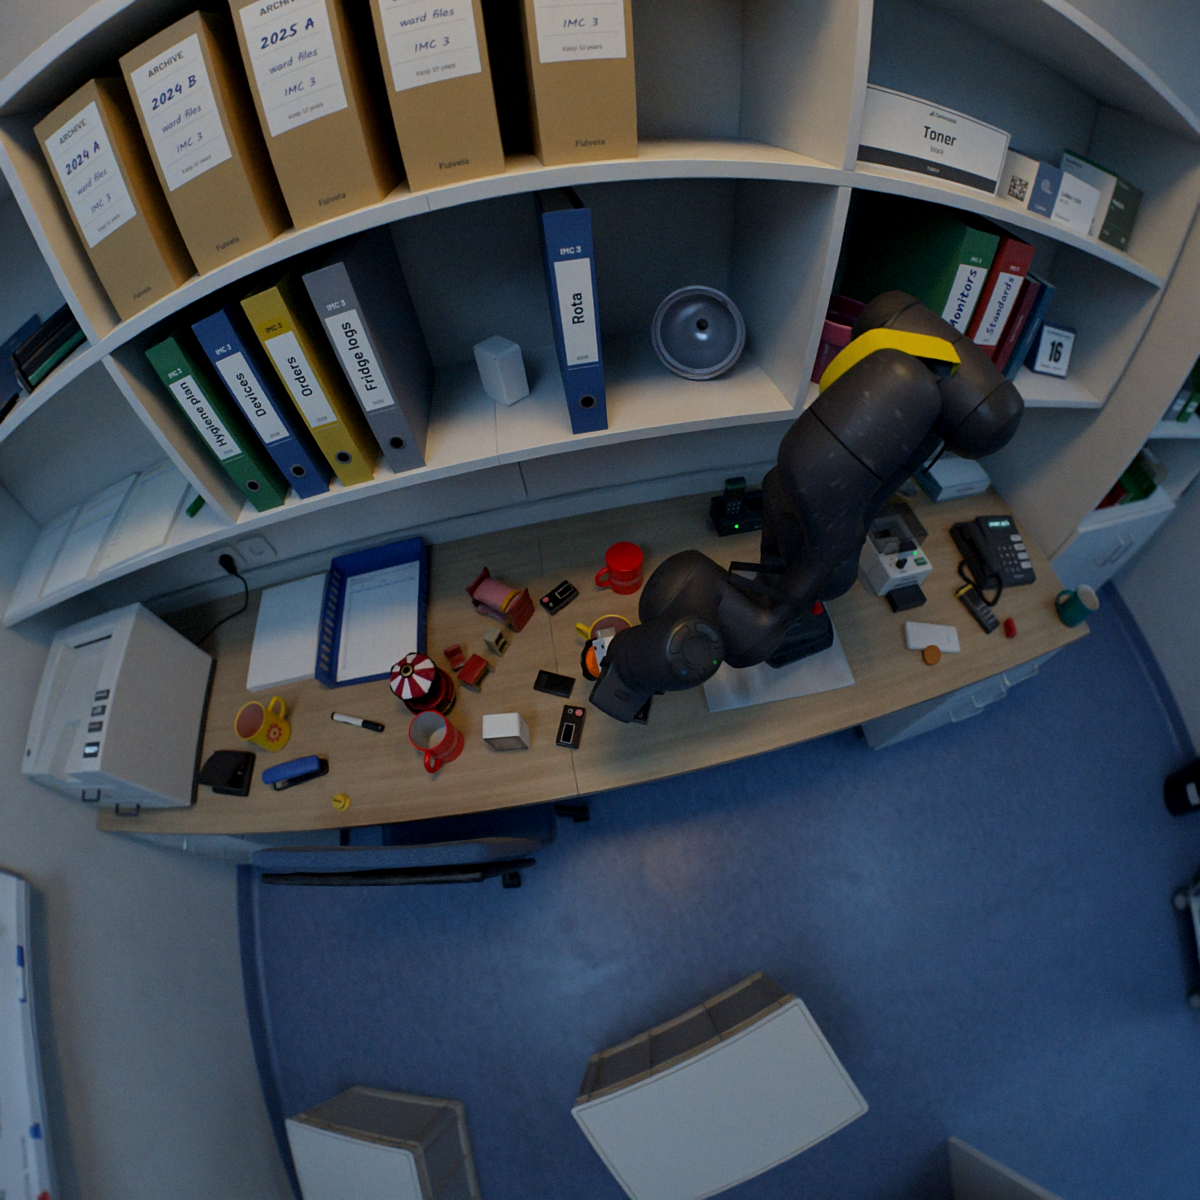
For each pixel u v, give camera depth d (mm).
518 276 716
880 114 372
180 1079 575
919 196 414
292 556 1130
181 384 437
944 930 1191
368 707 962
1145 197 386
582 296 506
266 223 344
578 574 1124
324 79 236
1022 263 493
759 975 1168
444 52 252
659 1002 1177
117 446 697
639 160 376
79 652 781
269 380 505
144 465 764
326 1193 493
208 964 964
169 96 168
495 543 1189
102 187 201
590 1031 1133
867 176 397
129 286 313
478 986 1213
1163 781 1271
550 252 454
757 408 700
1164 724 1411
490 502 1088
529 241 668
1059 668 1652
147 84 142
